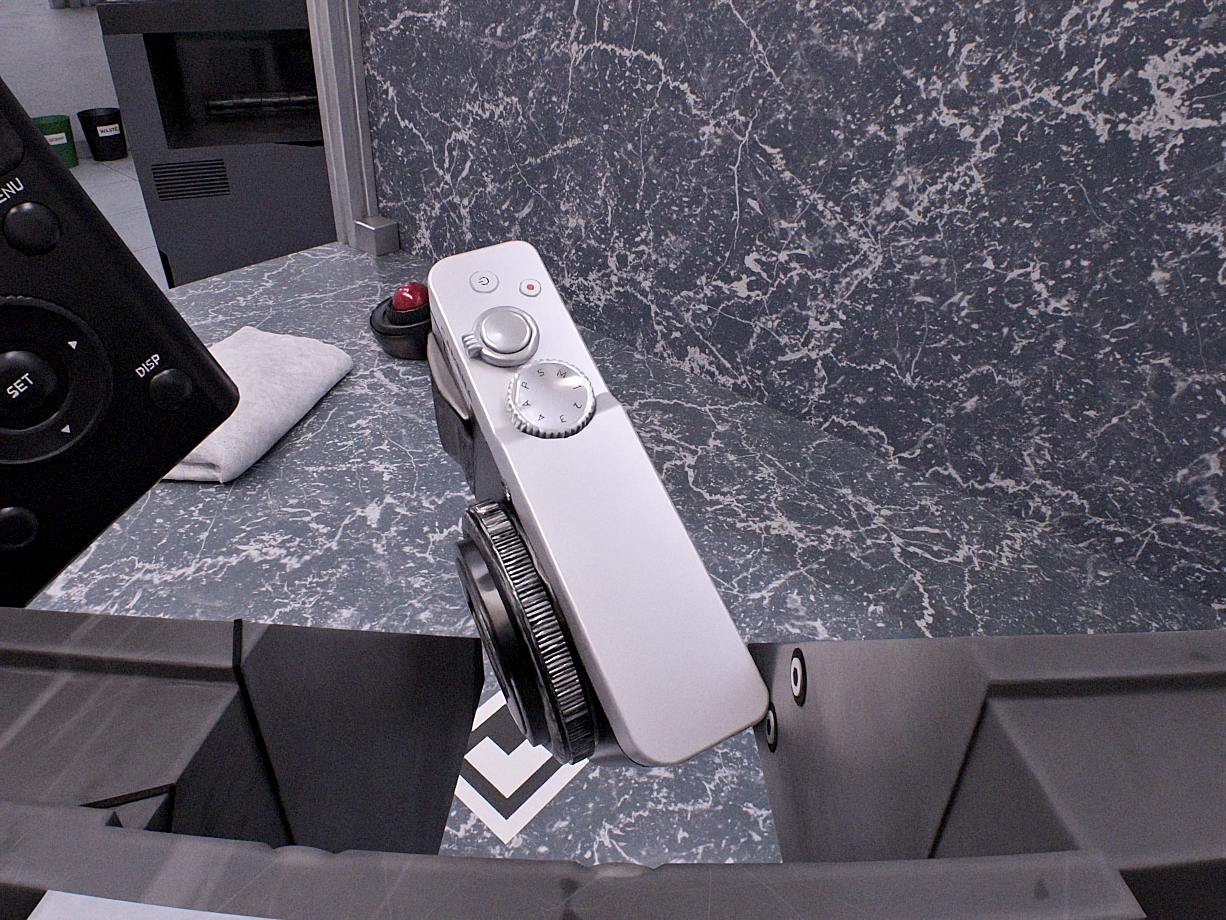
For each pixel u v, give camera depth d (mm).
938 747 54
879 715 67
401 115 736
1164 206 361
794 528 472
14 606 73
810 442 560
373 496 469
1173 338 386
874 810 67
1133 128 355
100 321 73
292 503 457
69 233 68
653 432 556
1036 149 392
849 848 73
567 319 146
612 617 118
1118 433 428
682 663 116
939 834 53
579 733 127
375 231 801
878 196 465
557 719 124
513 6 584
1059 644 50
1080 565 459
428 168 746
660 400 596
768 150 500
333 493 469
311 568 412
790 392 580
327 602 392
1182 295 374
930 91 415
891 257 477
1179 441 406
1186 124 338
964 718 50
